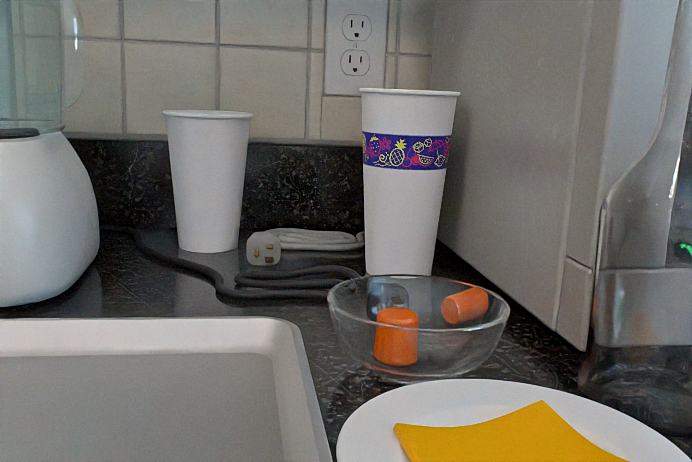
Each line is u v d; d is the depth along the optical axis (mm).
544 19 473
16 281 483
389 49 795
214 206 674
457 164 658
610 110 391
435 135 585
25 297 492
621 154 397
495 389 358
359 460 284
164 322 435
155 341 432
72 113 759
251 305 532
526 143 501
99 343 427
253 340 441
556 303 454
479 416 338
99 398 366
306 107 797
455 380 364
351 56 790
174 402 365
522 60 509
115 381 387
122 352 426
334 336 474
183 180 669
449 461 293
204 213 674
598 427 324
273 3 765
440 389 355
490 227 571
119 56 754
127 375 395
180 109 775
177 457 312
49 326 424
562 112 446
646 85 390
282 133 798
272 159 785
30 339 421
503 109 545
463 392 353
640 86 390
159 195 775
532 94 492
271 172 788
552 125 460
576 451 305
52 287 505
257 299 545
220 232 684
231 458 313
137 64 758
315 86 792
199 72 770
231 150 666
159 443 323
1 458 305
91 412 350
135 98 766
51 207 501
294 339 410
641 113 394
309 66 788
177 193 680
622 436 315
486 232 580
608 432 319
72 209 532
